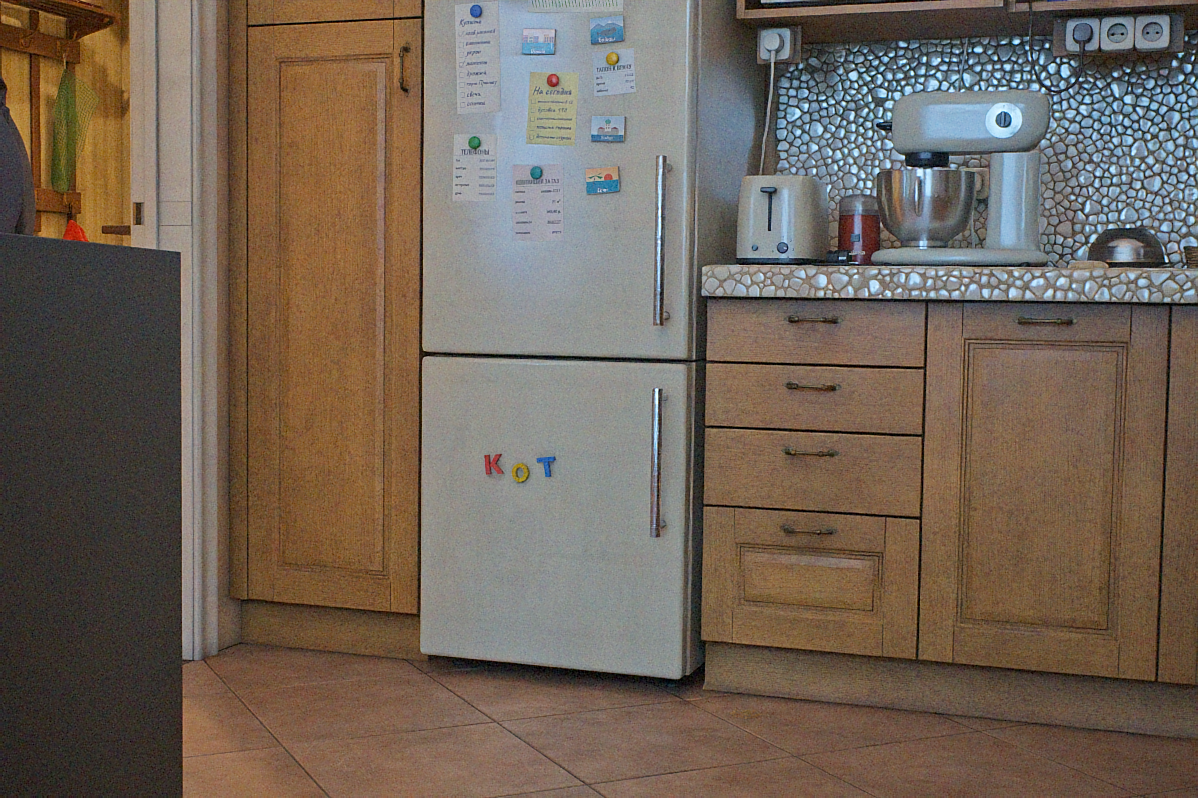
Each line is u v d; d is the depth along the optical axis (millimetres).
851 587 3136
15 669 808
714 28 3283
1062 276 2929
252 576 3601
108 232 3633
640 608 3234
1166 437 2937
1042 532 3005
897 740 2946
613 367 3224
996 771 2762
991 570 3042
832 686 3210
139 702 1052
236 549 3611
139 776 1055
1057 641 3006
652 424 3141
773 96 3738
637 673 3246
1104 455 2959
